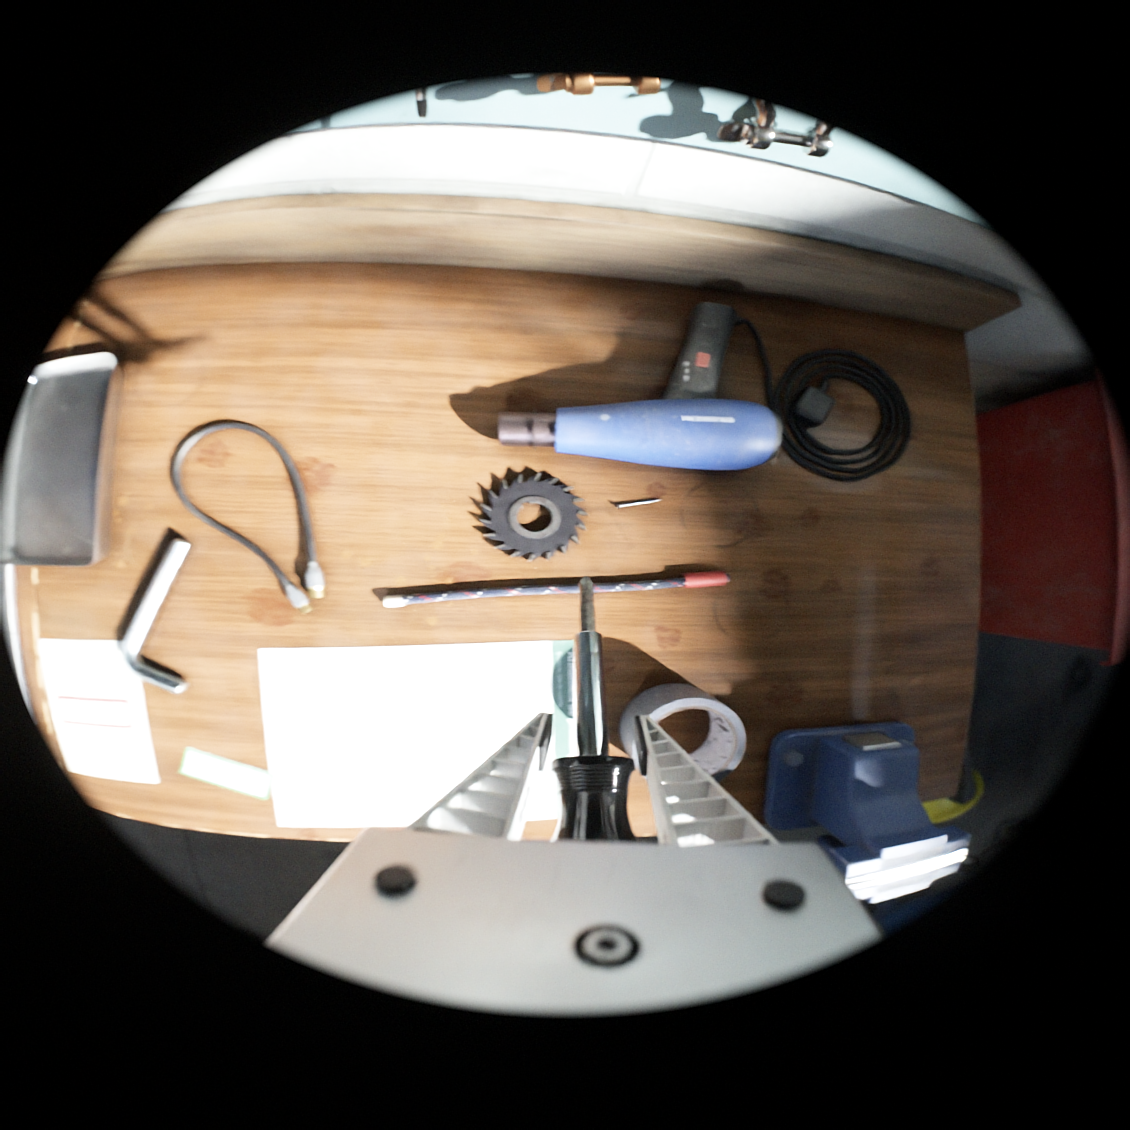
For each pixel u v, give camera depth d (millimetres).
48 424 398
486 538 456
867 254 417
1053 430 631
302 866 1251
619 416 416
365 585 441
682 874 67
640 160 330
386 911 57
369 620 441
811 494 497
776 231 409
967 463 523
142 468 418
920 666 508
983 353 617
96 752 401
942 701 511
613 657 467
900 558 508
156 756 411
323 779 430
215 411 429
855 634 498
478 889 63
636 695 468
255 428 427
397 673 441
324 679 433
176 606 419
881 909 1399
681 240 408
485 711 450
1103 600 548
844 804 420
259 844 1239
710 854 72
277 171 323
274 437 435
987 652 1535
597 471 470
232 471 429
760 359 495
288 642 431
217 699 421
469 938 53
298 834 425
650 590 473
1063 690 1586
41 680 398
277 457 435
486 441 458
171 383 424
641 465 476
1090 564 574
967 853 1520
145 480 419
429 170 342
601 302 476
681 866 69
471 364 459
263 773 422
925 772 506
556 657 459
